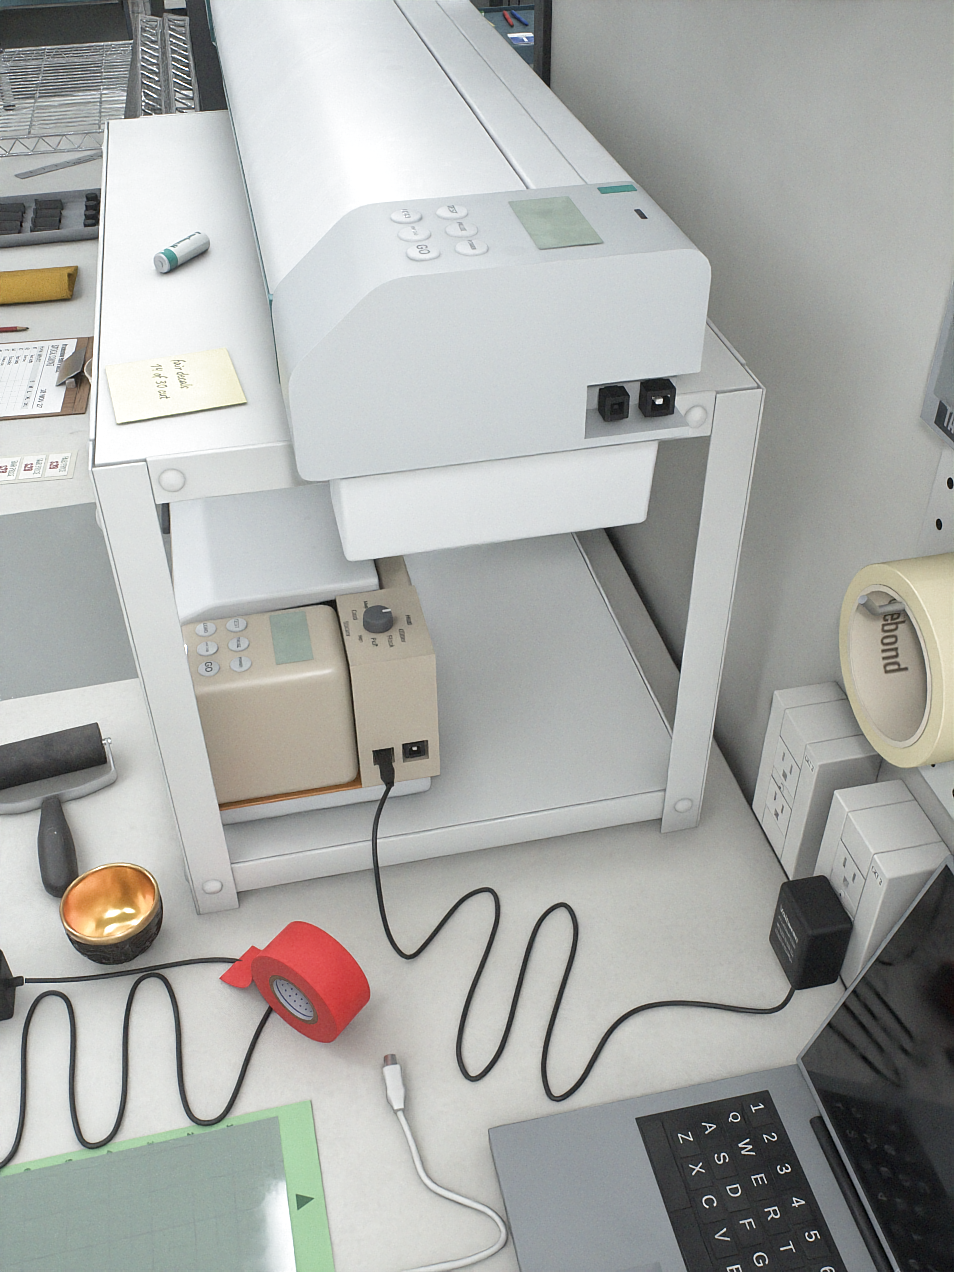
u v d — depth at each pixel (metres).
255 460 0.700
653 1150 0.765
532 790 0.965
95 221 2.076
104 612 1.219
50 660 1.163
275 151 0.729
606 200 0.593
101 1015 0.865
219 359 0.775
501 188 0.610
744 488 0.788
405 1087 0.820
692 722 0.914
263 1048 0.843
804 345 0.821
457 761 0.991
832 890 0.784
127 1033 0.851
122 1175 0.773
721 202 0.921
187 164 1.064
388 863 0.945
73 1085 0.821
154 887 0.890
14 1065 0.836
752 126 0.850
